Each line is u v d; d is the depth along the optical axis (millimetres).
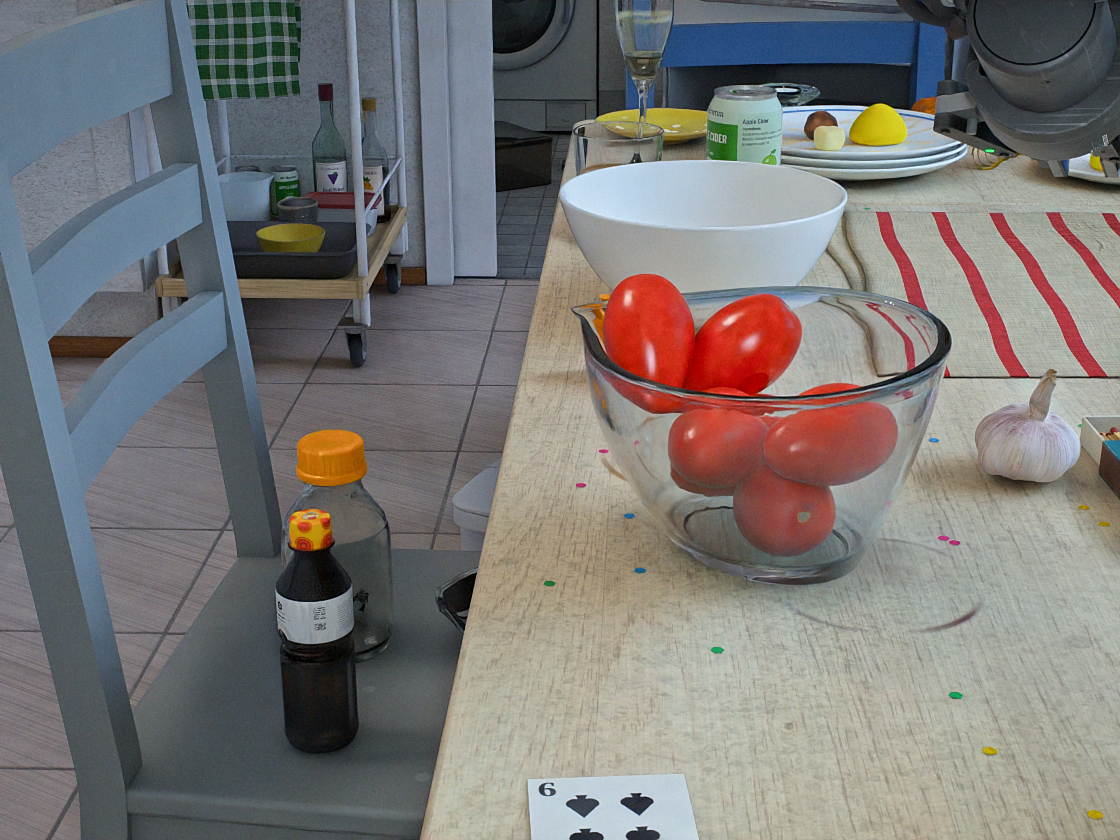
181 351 1349
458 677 746
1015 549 864
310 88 3730
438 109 3721
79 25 1207
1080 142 745
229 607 1417
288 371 3324
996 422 935
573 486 943
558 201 1569
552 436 1013
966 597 815
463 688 736
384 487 2785
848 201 1558
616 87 5360
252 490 1483
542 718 713
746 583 829
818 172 1588
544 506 917
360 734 1230
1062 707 719
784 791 661
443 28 3656
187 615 2367
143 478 2825
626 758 684
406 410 3119
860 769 675
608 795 657
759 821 642
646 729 704
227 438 1468
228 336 1433
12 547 2578
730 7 2386
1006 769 675
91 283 1205
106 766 1157
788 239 1143
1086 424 981
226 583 1459
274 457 2909
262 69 3012
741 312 860
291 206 3554
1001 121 739
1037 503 918
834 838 632
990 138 843
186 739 1225
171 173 1346
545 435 1015
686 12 2423
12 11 3103
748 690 733
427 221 3815
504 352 3427
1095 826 639
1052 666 752
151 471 2853
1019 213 1496
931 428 1023
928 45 2114
